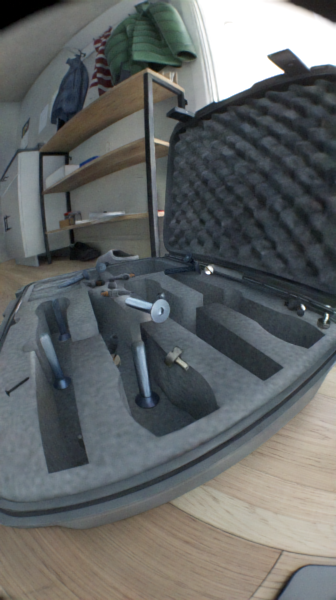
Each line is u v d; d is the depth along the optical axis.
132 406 0.191
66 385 0.211
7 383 0.131
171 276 0.400
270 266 0.298
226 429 0.102
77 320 0.233
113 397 0.128
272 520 0.096
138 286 0.375
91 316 0.241
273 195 0.272
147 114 0.459
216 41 0.759
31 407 0.113
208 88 0.475
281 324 0.231
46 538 0.075
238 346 0.192
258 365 0.170
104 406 0.120
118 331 0.312
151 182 0.565
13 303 0.301
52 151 0.937
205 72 0.432
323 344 0.163
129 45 0.354
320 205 0.212
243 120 0.270
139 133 0.745
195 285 0.362
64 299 0.317
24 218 1.039
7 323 0.233
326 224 0.207
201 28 0.260
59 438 0.135
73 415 0.176
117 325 0.307
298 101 0.154
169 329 0.206
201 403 0.156
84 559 0.067
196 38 0.311
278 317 0.231
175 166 0.478
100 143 0.893
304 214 0.231
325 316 0.184
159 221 0.893
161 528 0.102
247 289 0.301
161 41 0.338
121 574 0.060
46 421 0.122
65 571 0.050
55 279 0.431
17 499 0.054
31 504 0.053
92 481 0.074
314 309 0.227
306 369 0.138
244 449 0.134
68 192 1.162
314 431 0.167
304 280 0.253
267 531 0.087
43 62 0.681
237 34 0.572
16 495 0.056
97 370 0.153
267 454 0.157
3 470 0.066
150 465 0.085
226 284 0.325
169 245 0.557
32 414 0.108
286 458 0.148
